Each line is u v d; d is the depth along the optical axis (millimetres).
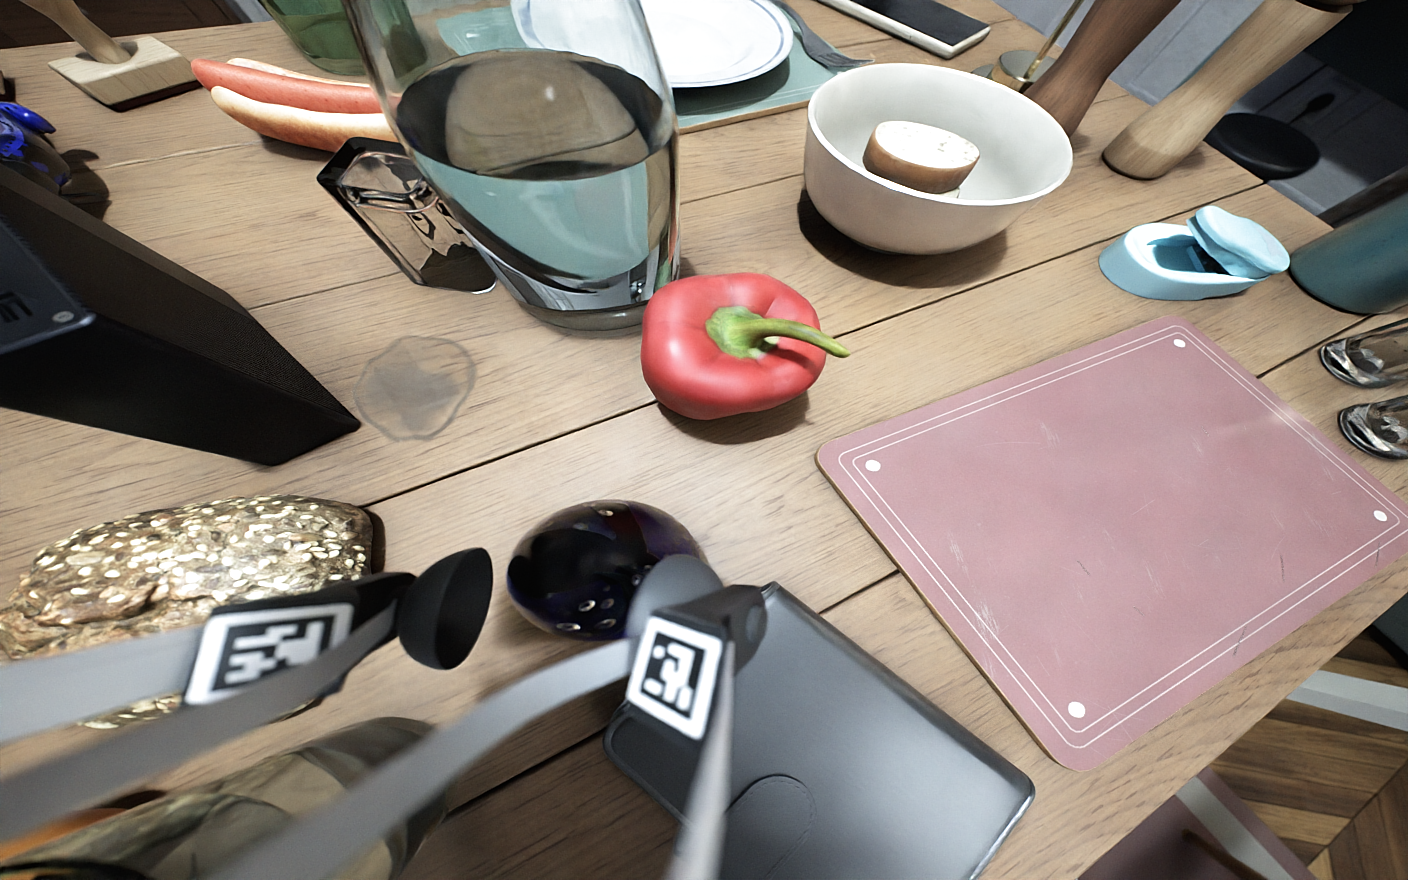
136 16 768
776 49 296
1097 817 167
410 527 181
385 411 198
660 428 209
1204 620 195
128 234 218
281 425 167
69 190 225
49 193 150
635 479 198
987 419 223
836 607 186
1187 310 276
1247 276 263
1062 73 265
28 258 112
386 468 188
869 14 357
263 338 191
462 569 120
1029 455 218
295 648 74
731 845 137
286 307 212
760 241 260
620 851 149
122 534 138
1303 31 233
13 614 126
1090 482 216
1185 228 275
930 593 187
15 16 718
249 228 227
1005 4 1396
